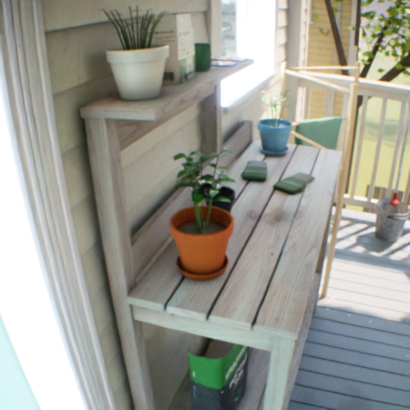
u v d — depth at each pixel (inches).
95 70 29.75
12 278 30.06
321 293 90.73
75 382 35.91
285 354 36.12
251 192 54.46
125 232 35.65
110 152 30.71
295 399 69.55
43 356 34.75
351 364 75.42
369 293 91.69
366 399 69.00
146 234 40.07
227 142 60.02
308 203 51.94
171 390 63.53
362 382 72.05
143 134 35.62
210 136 53.61
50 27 23.70
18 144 24.21
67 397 37.46
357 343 79.54
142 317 39.92
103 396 41.96
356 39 269.76
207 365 45.45
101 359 39.77
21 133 24.20
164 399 61.45
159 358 56.36
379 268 99.28
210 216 40.55
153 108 27.14
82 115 28.81
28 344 34.54
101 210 33.80
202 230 38.61
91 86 30.48
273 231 46.48
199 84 33.64
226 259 40.95
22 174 24.93
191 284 39.10
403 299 89.72
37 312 31.33
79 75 28.14
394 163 106.79
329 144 97.65
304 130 92.36
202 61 38.18
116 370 44.40
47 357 34.60
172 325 39.16
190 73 35.49
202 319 36.31
